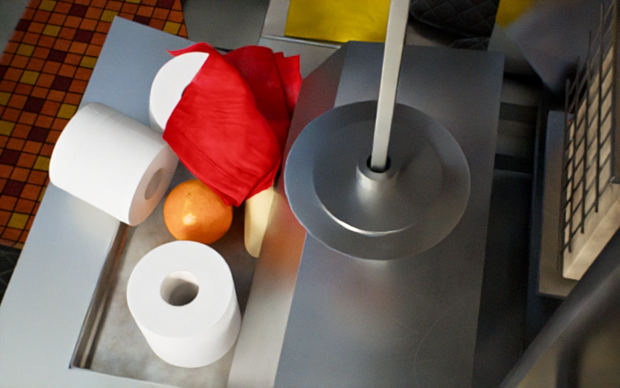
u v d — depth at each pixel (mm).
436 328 725
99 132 859
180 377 872
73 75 2095
